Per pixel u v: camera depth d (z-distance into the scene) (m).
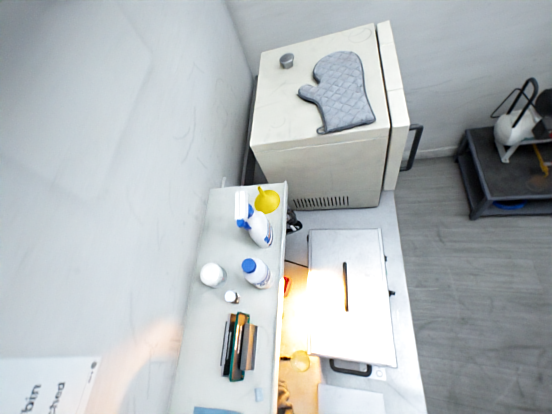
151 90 0.707
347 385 0.852
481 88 1.439
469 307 1.498
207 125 0.991
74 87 0.502
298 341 0.954
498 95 1.464
